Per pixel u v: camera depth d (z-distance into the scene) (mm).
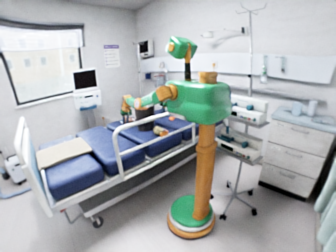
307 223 1122
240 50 1856
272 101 1776
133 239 1202
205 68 2243
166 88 842
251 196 1582
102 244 1132
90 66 2714
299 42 1328
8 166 1608
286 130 1310
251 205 1354
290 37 1373
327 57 1164
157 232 1274
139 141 1441
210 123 802
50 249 1032
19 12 1750
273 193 1563
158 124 1886
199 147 966
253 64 1743
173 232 1231
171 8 2339
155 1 2506
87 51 2588
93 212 1206
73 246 1079
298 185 1316
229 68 1987
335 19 1105
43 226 1227
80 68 2667
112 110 3271
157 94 855
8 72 1879
